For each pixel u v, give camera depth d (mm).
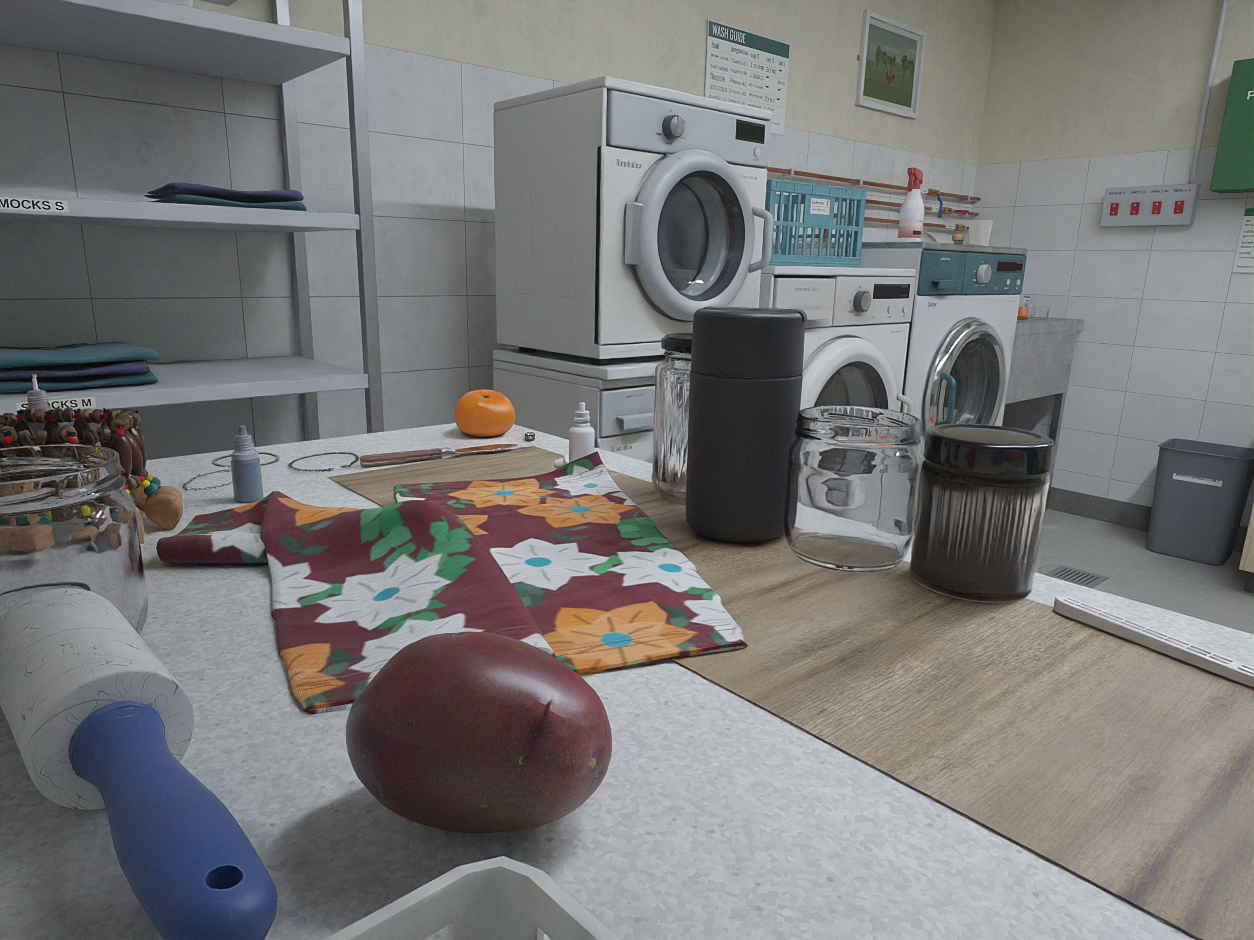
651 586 486
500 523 603
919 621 461
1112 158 3499
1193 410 3410
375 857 271
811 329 2138
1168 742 346
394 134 2058
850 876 267
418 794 253
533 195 1782
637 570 512
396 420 2220
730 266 1854
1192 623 469
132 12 1321
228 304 1885
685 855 275
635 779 315
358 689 368
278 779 311
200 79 1758
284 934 240
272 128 1871
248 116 1834
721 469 565
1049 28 3610
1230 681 400
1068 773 323
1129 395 3582
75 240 1672
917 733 349
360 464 779
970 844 284
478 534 578
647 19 2495
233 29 1419
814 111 3084
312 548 516
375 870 265
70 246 1669
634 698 374
